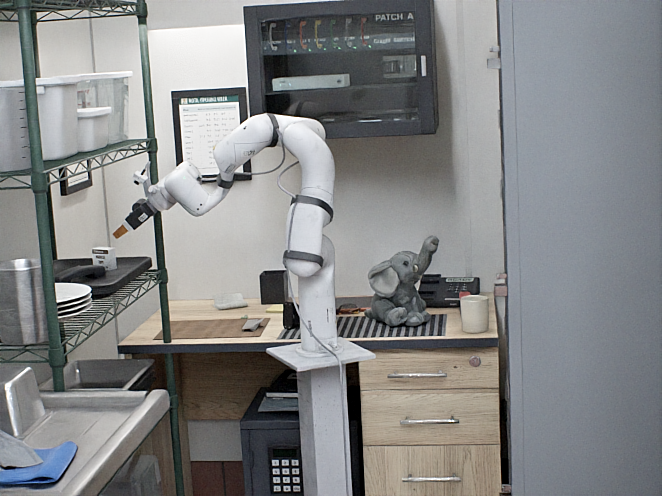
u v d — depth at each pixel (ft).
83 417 7.138
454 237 12.302
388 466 10.891
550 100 8.670
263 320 11.556
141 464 11.255
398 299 10.974
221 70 12.294
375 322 11.240
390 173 12.264
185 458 12.921
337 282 12.560
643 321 8.888
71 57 11.780
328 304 9.637
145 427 6.859
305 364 9.444
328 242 9.618
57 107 8.609
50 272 7.867
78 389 10.723
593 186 8.747
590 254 8.846
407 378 10.707
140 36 10.371
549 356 9.036
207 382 12.817
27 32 7.573
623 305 8.885
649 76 8.541
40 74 10.593
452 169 12.170
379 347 10.585
